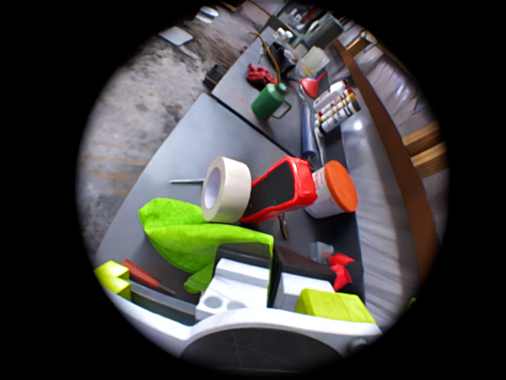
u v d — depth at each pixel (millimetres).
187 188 338
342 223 588
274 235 435
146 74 1350
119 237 236
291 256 93
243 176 283
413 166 479
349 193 519
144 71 1346
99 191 873
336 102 849
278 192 293
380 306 525
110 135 1012
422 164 460
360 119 1062
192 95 1608
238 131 498
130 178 1017
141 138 1150
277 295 71
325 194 487
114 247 226
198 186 355
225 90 533
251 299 58
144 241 257
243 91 595
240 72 635
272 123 633
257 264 74
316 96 1057
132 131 1123
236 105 539
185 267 279
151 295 62
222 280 65
